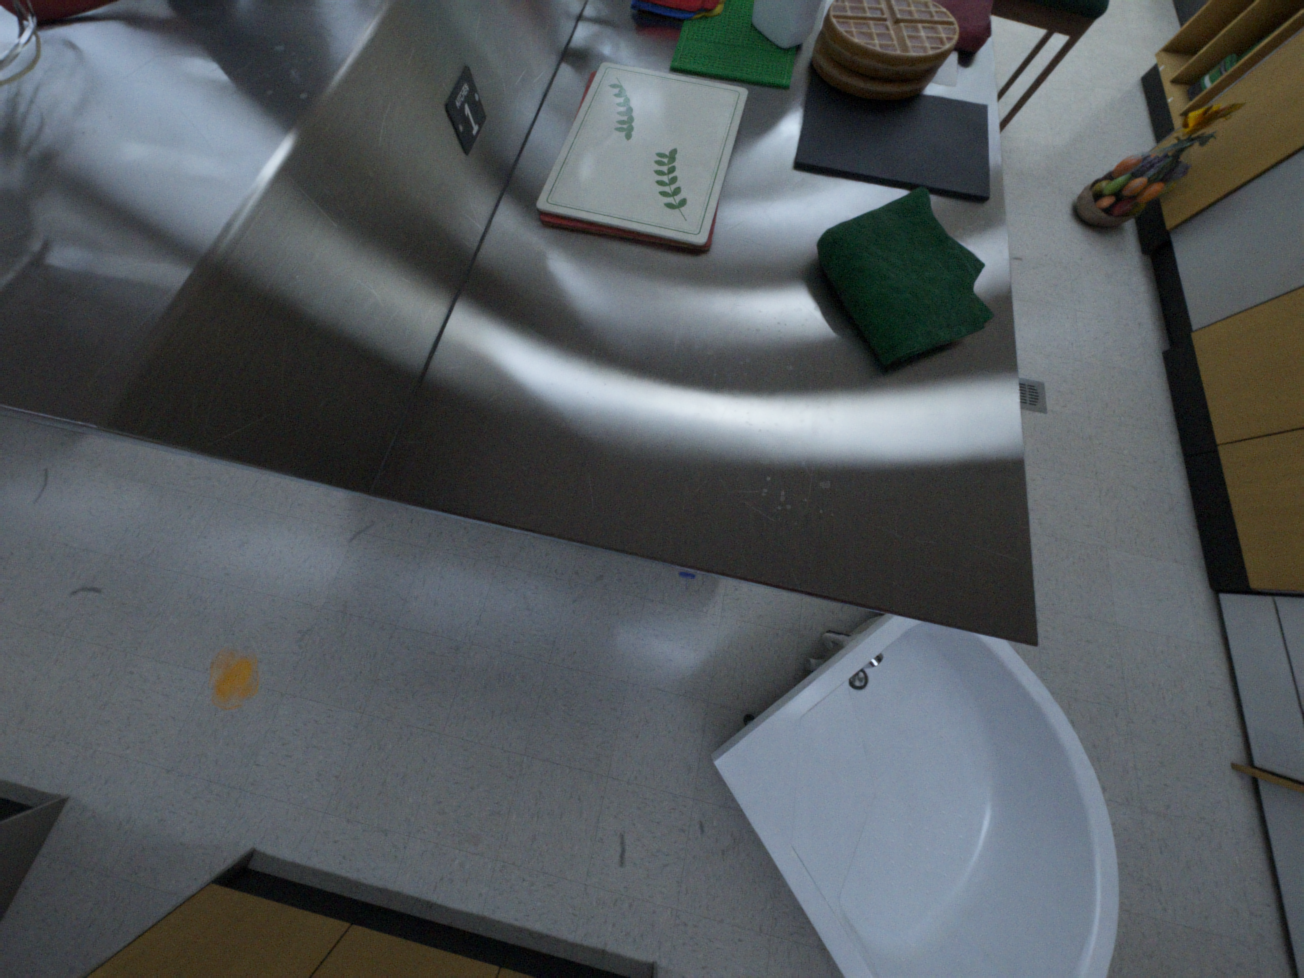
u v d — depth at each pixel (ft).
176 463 4.059
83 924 2.972
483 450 0.957
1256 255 3.892
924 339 0.967
